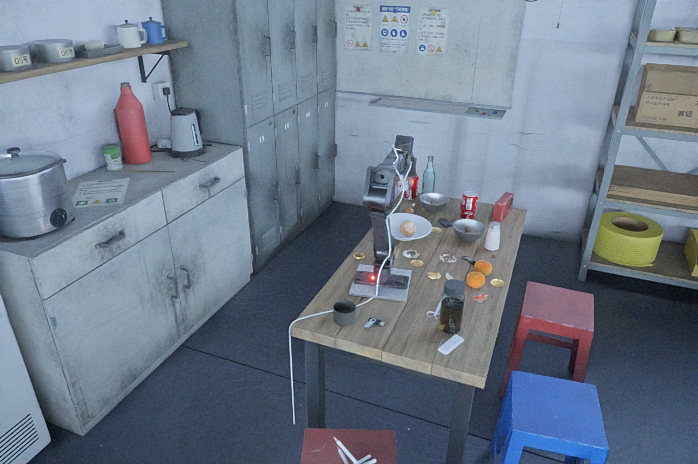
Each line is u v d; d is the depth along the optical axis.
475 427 2.212
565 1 3.090
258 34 2.766
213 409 2.286
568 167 3.482
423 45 3.488
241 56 2.659
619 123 2.794
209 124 2.902
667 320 2.892
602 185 2.960
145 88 2.714
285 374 2.484
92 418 2.148
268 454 2.081
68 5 2.219
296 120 3.348
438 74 3.532
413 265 1.958
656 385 2.444
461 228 2.194
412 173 1.959
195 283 2.647
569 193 3.552
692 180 3.088
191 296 2.635
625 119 2.775
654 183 3.039
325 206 4.126
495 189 3.735
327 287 1.829
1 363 1.831
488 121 3.552
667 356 2.626
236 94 2.754
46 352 1.970
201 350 2.631
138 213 2.179
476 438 2.161
